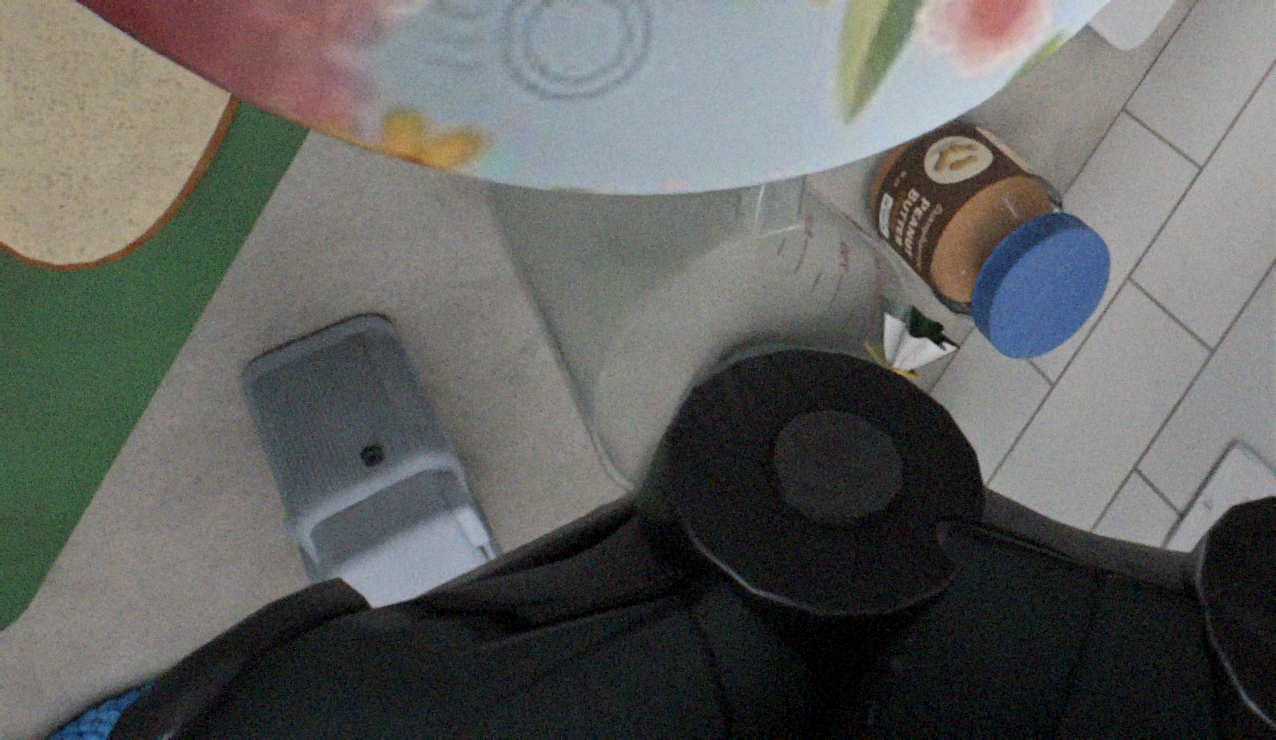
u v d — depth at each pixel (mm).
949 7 327
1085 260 578
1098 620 63
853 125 323
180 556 460
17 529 408
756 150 305
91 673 458
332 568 383
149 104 366
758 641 54
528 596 51
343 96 233
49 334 387
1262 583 69
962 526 62
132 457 431
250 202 409
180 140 376
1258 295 637
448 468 420
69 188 362
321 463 408
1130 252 685
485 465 535
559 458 560
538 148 265
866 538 59
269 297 438
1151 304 668
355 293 459
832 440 62
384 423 422
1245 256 649
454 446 519
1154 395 648
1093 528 640
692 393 60
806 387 64
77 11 343
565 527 60
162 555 455
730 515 56
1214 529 71
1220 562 69
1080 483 653
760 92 298
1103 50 686
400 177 449
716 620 53
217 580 475
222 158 397
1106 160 715
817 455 61
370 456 409
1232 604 67
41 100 347
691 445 58
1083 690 61
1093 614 63
